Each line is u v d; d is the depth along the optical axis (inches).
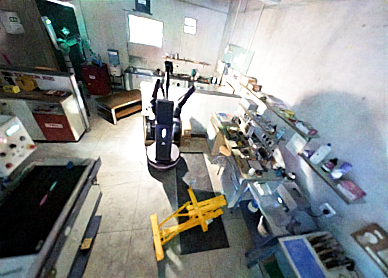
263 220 70.47
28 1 128.99
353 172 49.56
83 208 59.58
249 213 75.68
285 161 76.78
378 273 43.04
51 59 157.00
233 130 101.93
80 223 57.77
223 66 154.23
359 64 49.20
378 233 42.15
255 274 66.02
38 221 39.59
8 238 35.84
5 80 87.93
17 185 46.82
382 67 43.97
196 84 200.39
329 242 48.80
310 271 44.08
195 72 189.86
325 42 59.97
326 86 58.91
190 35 164.46
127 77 162.01
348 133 51.33
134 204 80.52
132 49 163.52
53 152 97.48
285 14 80.82
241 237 77.27
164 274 60.48
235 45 136.33
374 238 42.60
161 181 95.20
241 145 92.59
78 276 52.68
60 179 49.82
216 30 165.63
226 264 66.96
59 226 40.66
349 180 50.52
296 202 56.35
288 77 77.13
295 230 55.85
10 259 33.21
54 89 95.29
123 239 67.23
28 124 92.22
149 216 77.07
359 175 48.04
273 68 88.04
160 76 165.67
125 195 83.55
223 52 164.89
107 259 60.88
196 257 66.95
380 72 44.34
